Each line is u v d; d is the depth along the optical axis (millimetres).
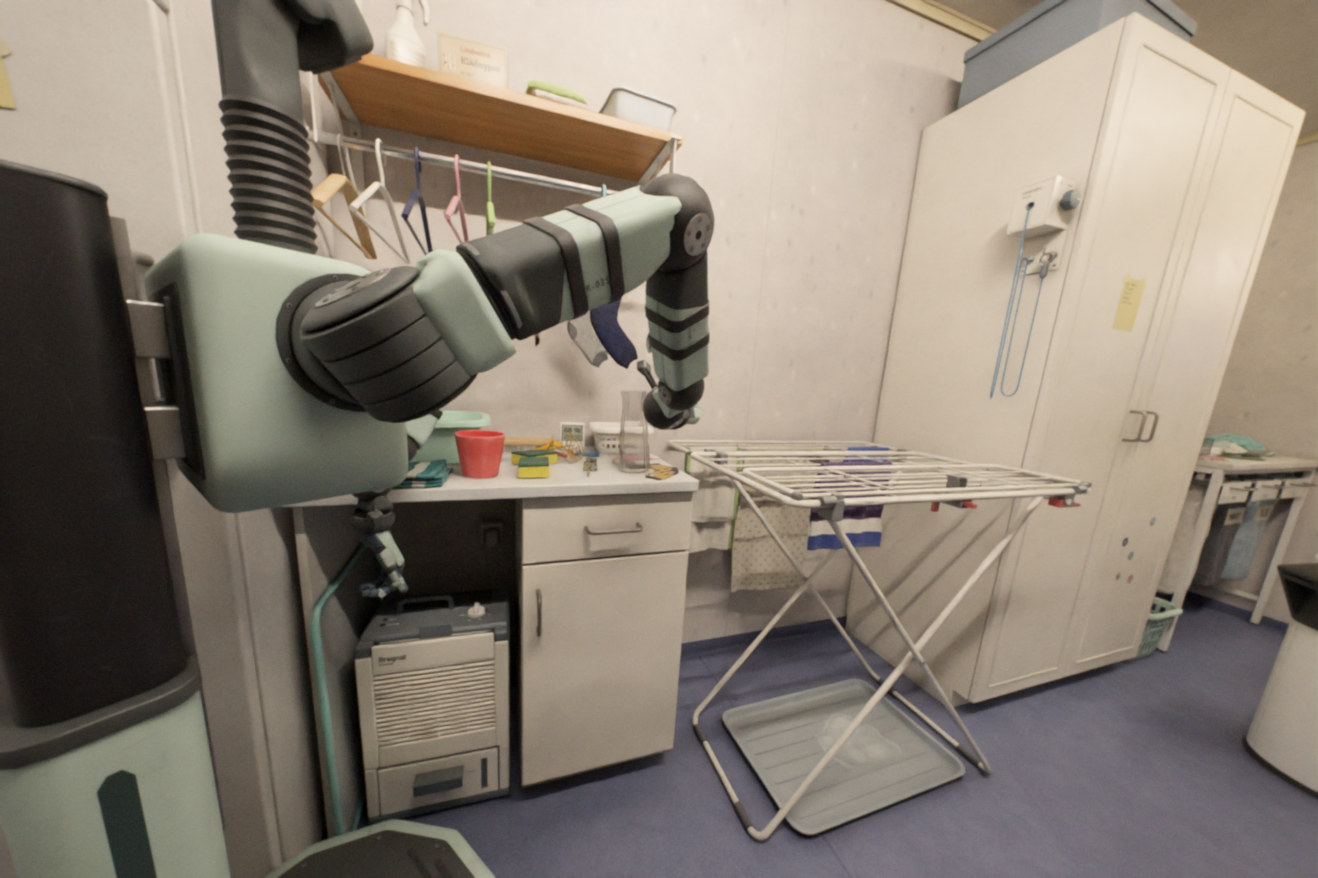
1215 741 1459
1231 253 1420
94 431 304
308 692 927
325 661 901
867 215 1616
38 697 305
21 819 303
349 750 1028
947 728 1449
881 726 1437
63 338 288
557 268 357
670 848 1032
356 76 899
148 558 338
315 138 839
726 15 1313
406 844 789
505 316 348
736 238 1466
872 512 1312
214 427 328
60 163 527
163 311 346
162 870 361
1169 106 1182
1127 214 1215
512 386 1327
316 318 289
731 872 989
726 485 1433
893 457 1415
